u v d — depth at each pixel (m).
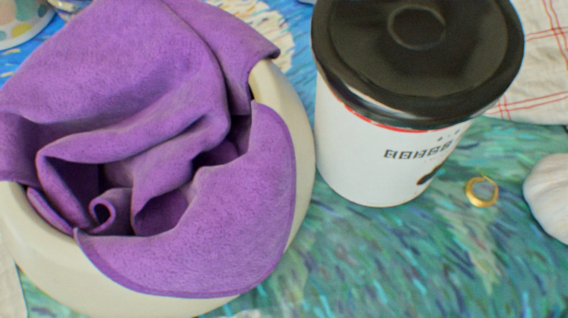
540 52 0.285
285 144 0.200
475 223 0.267
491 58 0.175
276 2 0.345
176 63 0.220
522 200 0.273
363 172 0.227
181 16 0.228
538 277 0.253
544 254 0.257
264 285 0.254
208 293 0.194
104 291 0.186
